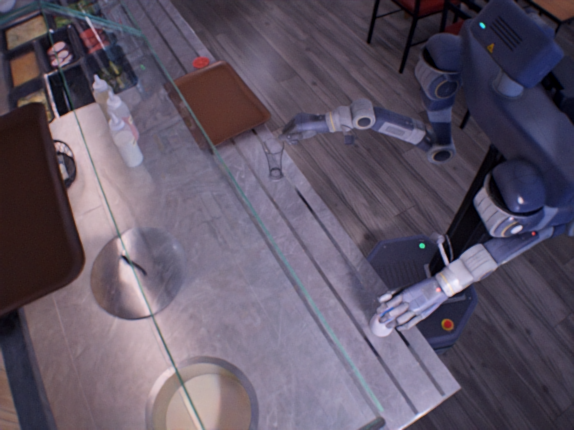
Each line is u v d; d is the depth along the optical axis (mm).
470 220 1363
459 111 2657
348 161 2478
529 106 852
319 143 2560
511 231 858
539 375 1783
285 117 2686
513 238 976
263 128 1558
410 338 1131
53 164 686
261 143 1519
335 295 1208
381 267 1846
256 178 1438
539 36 693
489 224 866
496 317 1945
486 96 880
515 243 970
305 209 1366
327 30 3157
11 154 713
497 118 862
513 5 741
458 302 1741
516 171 790
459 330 1681
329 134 2594
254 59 3008
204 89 1683
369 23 3189
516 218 825
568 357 1812
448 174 2398
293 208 1370
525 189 775
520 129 820
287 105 2742
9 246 611
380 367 1095
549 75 952
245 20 3277
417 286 996
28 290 571
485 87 887
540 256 2097
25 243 613
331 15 3264
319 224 1333
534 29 702
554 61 710
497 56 764
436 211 2273
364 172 2431
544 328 1897
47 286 573
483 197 876
